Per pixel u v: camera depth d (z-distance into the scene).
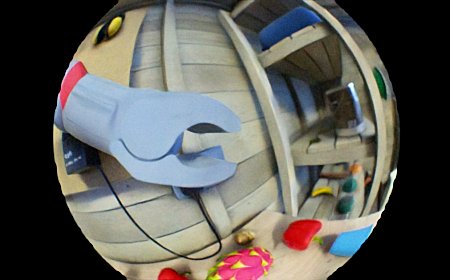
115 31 0.108
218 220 0.275
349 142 0.214
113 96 0.056
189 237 0.261
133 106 0.062
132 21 0.155
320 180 0.672
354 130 0.220
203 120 0.099
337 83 0.839
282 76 0.705
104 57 0.127
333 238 0.092
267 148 0.484
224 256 0.144
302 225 0.155
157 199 0.247
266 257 0.112
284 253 0.142
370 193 0.093
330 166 0.757
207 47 0.405
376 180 0.081
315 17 0.149
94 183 0.112
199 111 0.096
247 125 0.442
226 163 0.123
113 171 0.153
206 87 0.376
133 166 0.062
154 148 0.073
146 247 0.172
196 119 0.094
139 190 0.226
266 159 0.470
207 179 0.103
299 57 0.395
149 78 0.276
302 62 0.449
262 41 0.401
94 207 0.110
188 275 0.109
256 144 0.452
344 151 0.232
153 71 0.284
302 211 0.487
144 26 0.246
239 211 0.369
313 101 1.053
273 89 0.589
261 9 0.340
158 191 0.254
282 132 0.388
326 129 0.461
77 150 0.062
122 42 0.158
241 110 0.438
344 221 0.112
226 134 0.389
